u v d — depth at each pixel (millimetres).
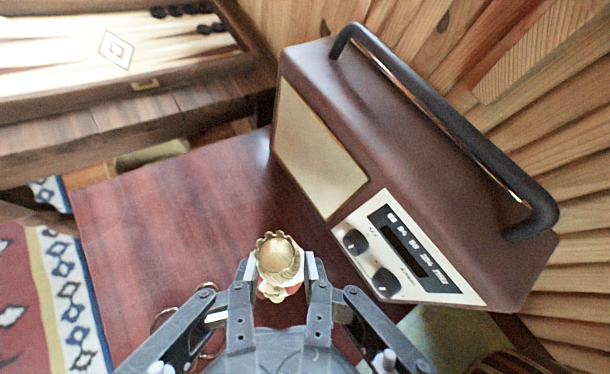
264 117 589
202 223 274
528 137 225
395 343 105
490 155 137
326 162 218
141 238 254
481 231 153
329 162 213
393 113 188
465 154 180
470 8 221
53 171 420
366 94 192
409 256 182
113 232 251
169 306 232
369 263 246
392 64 159
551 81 198
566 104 196
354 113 178
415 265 181
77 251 888
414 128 185
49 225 520
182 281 244
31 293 813
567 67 188
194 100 426
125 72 414
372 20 311
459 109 265
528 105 219
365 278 276
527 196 131
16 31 405
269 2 500
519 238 147
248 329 103
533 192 129
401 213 167
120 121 376
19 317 783
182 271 248
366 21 325
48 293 821
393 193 165
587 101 187
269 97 505
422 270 177
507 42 210
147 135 461
